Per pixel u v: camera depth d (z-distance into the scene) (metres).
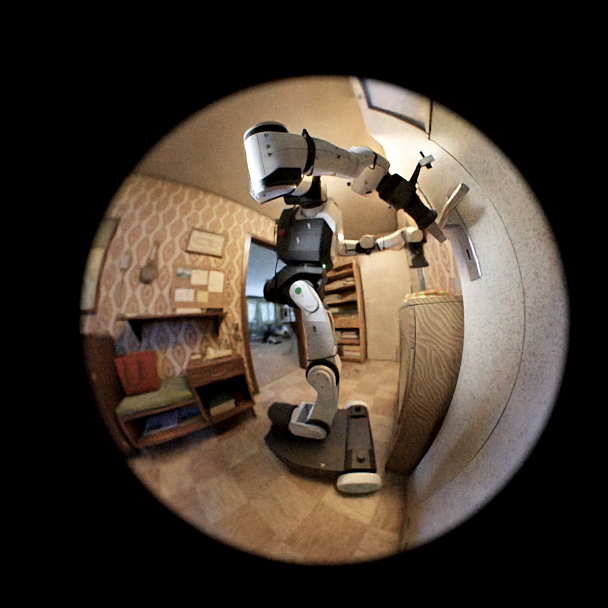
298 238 0.385
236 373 0.663
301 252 0.399
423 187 0.155
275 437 0.455
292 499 0.163
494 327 0.081
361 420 0.557
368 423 0.522
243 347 1.068
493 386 0.063
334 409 0.441
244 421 0.663
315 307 0.405
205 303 0.749
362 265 1.972
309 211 0.330
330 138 0.306
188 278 0.595
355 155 0.094
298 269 0.436
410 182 0.124
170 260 0.428
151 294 0.326
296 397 1.098
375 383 1.230
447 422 0.159
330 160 0.090
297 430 0.435
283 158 0.068
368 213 1.327
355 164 0.108
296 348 3.370
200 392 0.519
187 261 0.567
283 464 0.364
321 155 0.078
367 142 0.309
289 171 0.090
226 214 0.777
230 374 0.625
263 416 0.769
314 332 0.439
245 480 0.204
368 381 1.304
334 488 0.231
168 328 0.464
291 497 0.173
